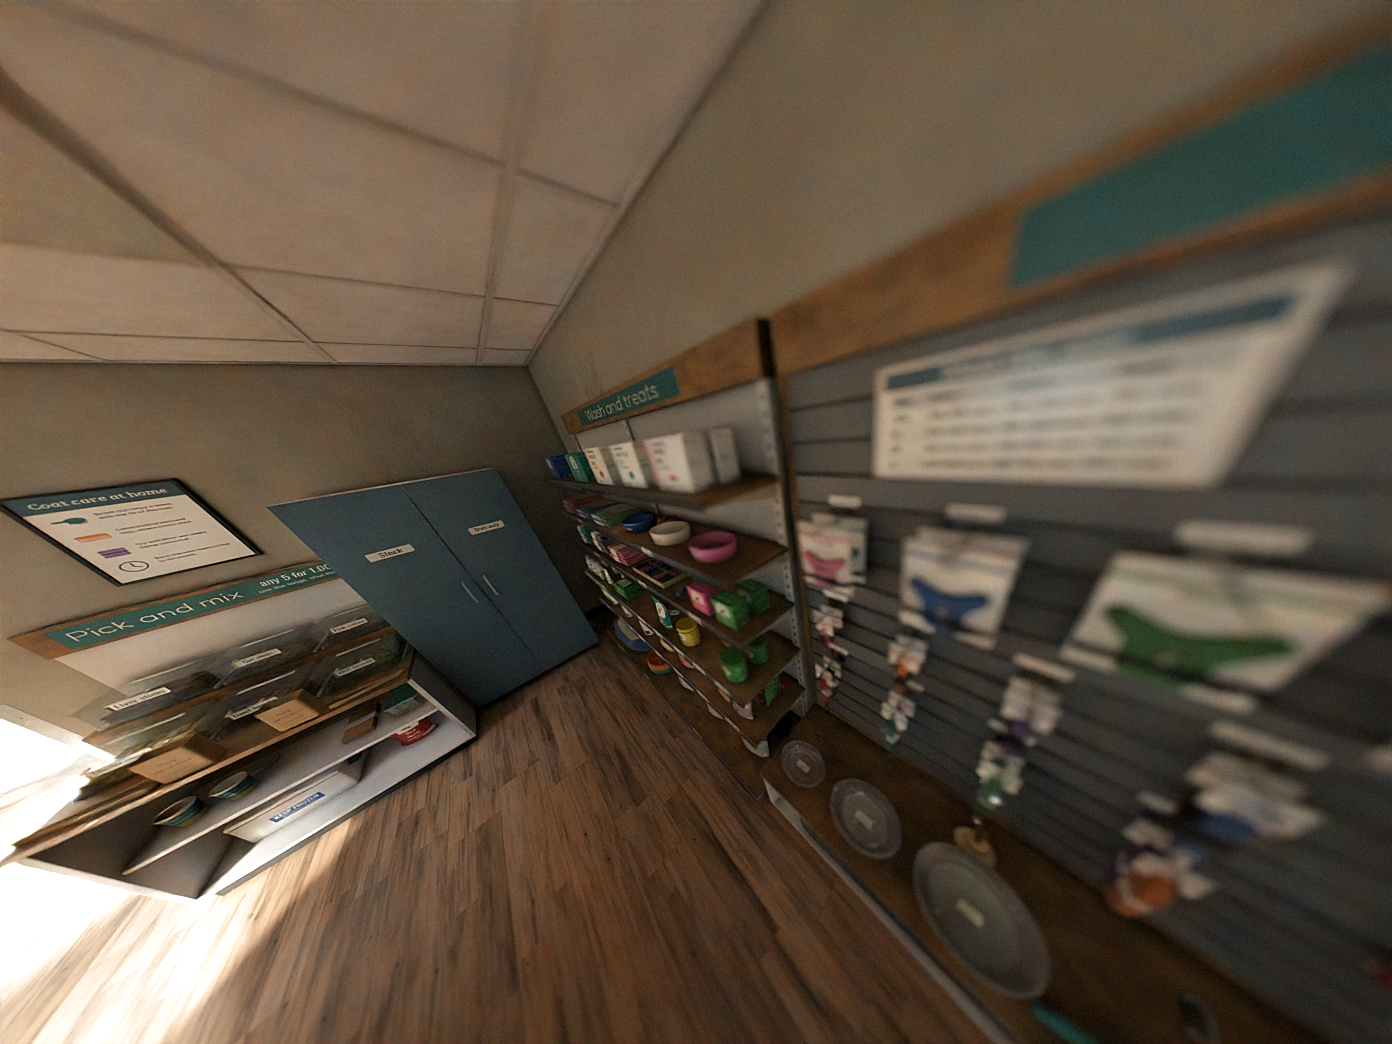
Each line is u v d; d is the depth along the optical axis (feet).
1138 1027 1.745
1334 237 0.774
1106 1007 1.813
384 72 1.421
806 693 3.911
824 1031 2.385
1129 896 1.708
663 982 2.708
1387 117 0.673
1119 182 0.920
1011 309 1.210
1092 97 0.954
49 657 3.690
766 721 3.492
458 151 1.817
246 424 4.310
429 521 4.730
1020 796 2.319
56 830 2.951
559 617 6.464
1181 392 1.023
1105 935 2.043
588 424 4.780
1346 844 1.246
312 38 1.279
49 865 2.927
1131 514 1.241
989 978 1.886
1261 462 0.987
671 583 3.843
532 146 1.867
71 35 1.173
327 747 4.411
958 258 1.228
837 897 3.029
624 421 3.940
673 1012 2.561
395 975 2.972
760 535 3.069
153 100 1.394
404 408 5.300
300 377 4.523
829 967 2.656
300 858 4.040
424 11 1.252
